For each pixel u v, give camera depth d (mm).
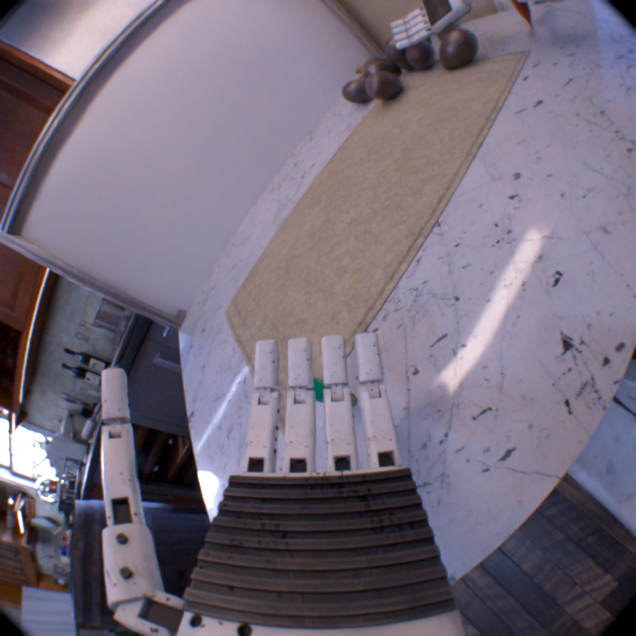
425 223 248
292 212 502
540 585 342
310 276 356
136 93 459
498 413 139
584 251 127
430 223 243
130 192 573
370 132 427
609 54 103
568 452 97
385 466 104
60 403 1248
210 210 704
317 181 486
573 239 135
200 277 770
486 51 281
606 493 219
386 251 273
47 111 524
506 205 188
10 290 700
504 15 279
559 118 160
